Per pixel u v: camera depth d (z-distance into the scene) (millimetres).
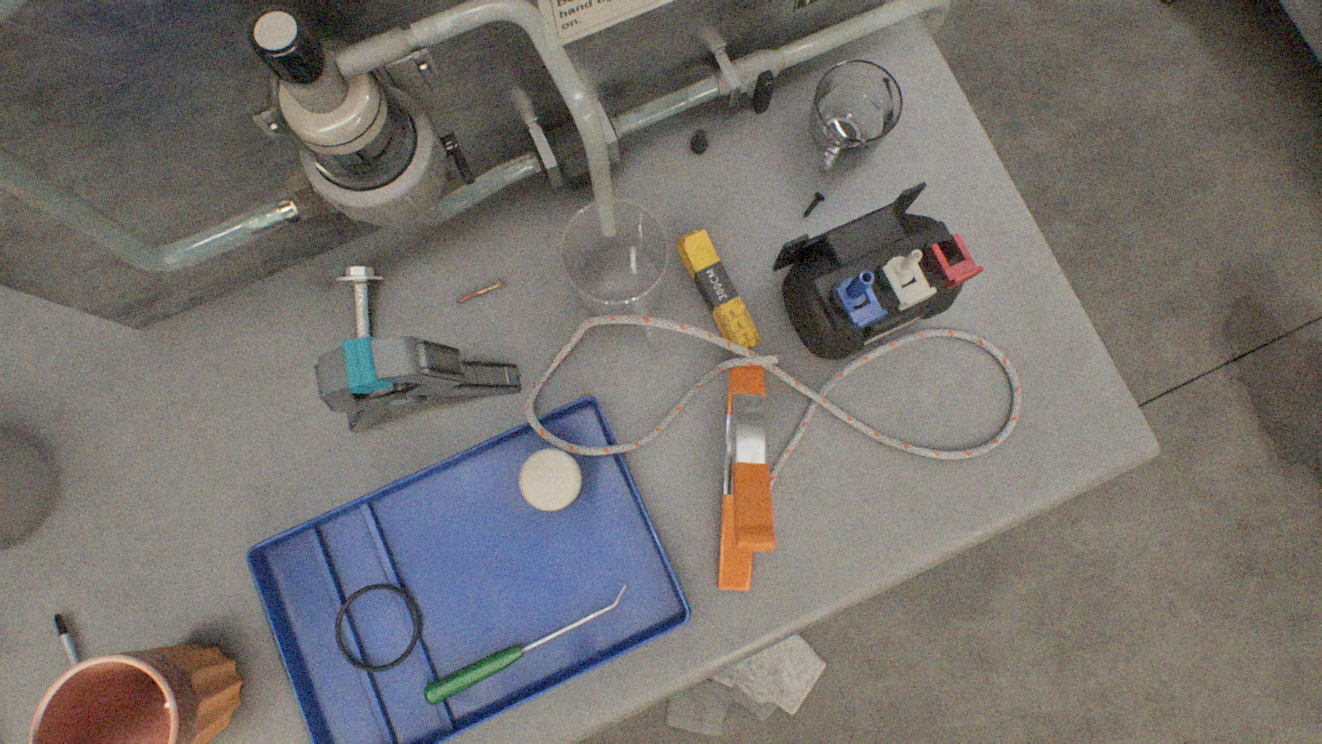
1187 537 1445
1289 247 1552
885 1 593
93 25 314
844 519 551
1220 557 1440
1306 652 1413
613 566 539
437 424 557
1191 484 1463
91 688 455
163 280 515
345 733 516
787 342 573
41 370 557
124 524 540
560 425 555
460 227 583
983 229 592
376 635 527
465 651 527
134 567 535
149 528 540
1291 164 1584
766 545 438
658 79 553
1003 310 581
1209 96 1607
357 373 410
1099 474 561
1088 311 1519
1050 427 566
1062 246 1542
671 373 567
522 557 539
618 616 533
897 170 599
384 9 375
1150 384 1496
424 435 555
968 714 1382
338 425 555
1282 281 1538
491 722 522
